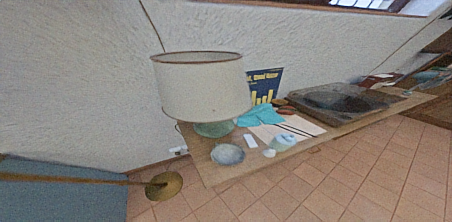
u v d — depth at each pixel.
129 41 0.309
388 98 0.833
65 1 0.228
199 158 0.440
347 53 0.687
